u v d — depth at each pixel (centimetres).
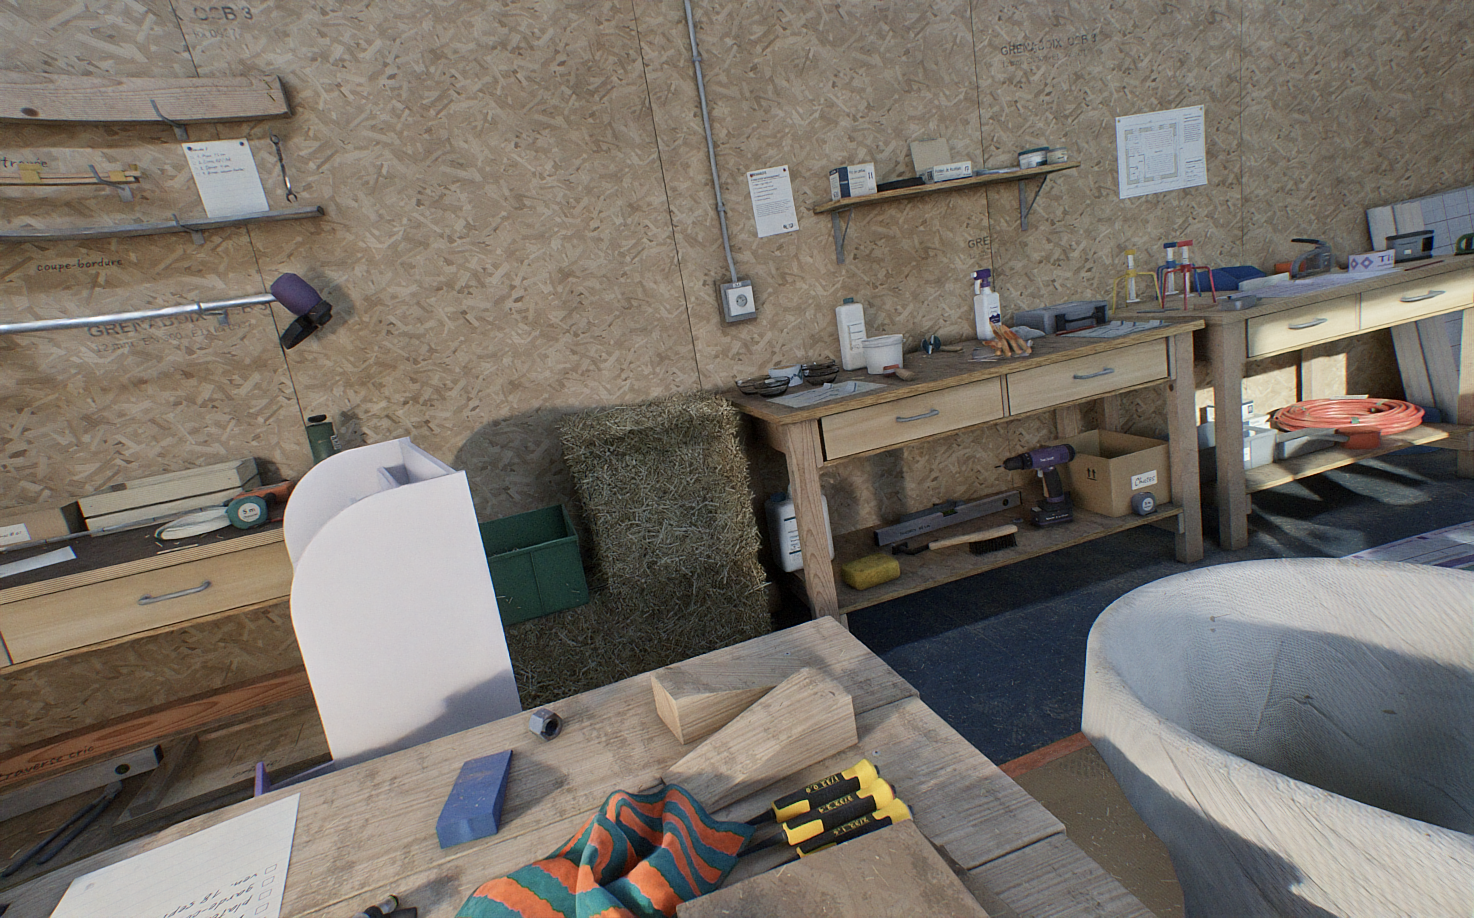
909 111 279.2
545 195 245.6
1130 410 328.7
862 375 258.7
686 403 239.8
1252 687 81.5
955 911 44.8
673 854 54.5
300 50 221.0
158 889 67.4
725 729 70.8
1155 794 60.0
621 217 253.6
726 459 225.1
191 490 208.5
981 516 285.5
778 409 222.8
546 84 241.4
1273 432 288.8
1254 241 335.7
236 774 192.8
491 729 82.1
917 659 234.6
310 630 119.1
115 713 230.6
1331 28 330.4
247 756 200.3
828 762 67.4
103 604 172.5
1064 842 54.8
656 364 263.9
